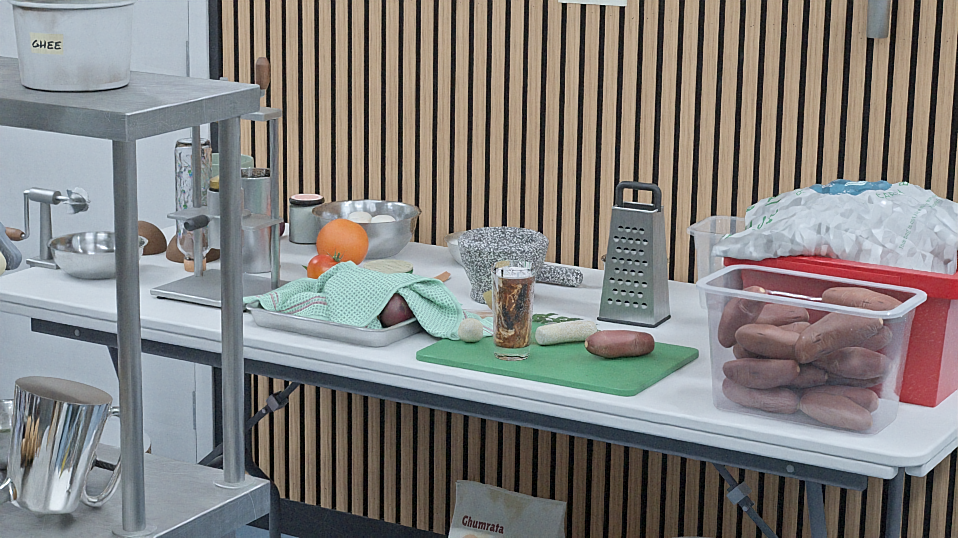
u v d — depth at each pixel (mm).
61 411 2222
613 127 4099
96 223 4824
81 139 4795
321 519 4661
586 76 4106
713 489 4150
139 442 2226
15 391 2249
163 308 3764
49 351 4979
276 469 4699
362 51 4358
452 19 4242
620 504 4265
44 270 4022
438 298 3625
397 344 3559
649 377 3351
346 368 3513
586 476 4296
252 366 3673
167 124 2174
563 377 3345
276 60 4472
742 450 3170
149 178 4718
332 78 4419
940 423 3181
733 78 3950
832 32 3834
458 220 4323
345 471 4602
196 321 3682
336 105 4418
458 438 4433
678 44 4001
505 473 4391
